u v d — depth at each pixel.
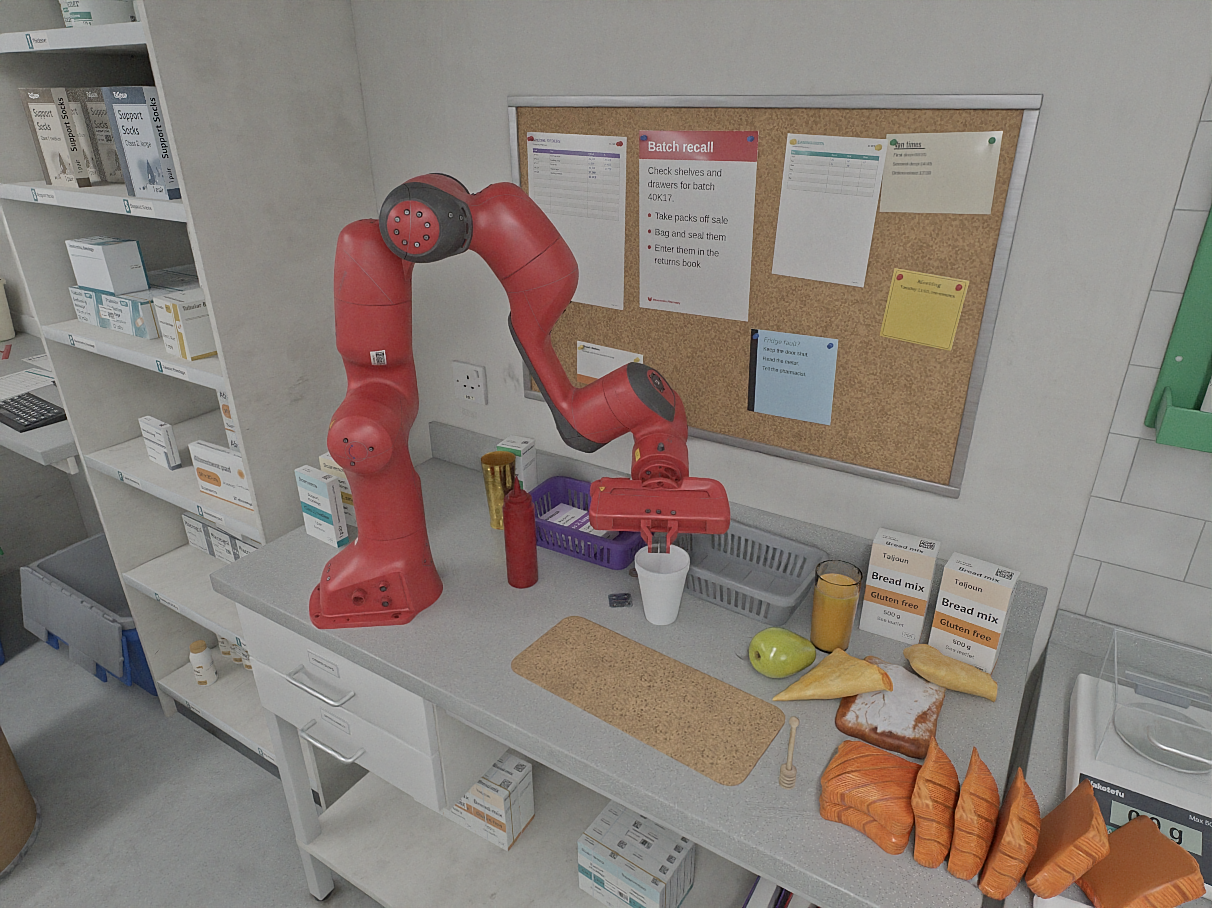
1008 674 1.158
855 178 1.128
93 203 1.505
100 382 1.970
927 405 1.194
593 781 1.019
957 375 1.154
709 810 0.944
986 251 1.074
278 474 1.617
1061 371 1.088
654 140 1.273
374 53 1.534
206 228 1.373
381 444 1.110
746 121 1.184
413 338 1.772
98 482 2.020
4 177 1.707
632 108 1.275
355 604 1.260
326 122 1.531
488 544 1.500
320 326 1.625
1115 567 1.137
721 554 1.444
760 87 1.166
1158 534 1.091
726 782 0.978
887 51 1.060
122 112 1.398
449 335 1.707
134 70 1.880
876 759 0.919
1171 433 0.955
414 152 1.571
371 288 1.080
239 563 1.446
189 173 1.327
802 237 1.200
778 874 0.895
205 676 2.252
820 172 1.151
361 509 1.234
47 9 1.707
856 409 1.257
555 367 1.190
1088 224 1.009
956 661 1.121
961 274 1.101
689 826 0.948
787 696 1.097
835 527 1.368
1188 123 0.920
